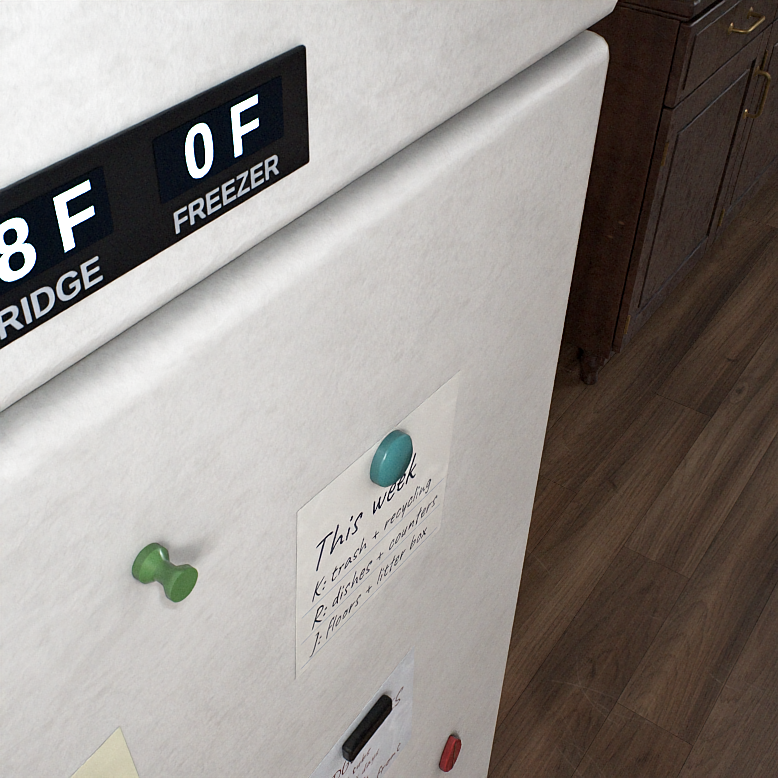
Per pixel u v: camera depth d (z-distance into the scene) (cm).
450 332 54.9
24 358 29.6
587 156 61.8
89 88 27.6
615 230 192.5
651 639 169.0
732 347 231.2
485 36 45.1
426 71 42.1
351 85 38.0
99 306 31.3
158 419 36.1
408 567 64.0
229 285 38.0
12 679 35.0
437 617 73.3
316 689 59.1
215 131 32.1
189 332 36.3
